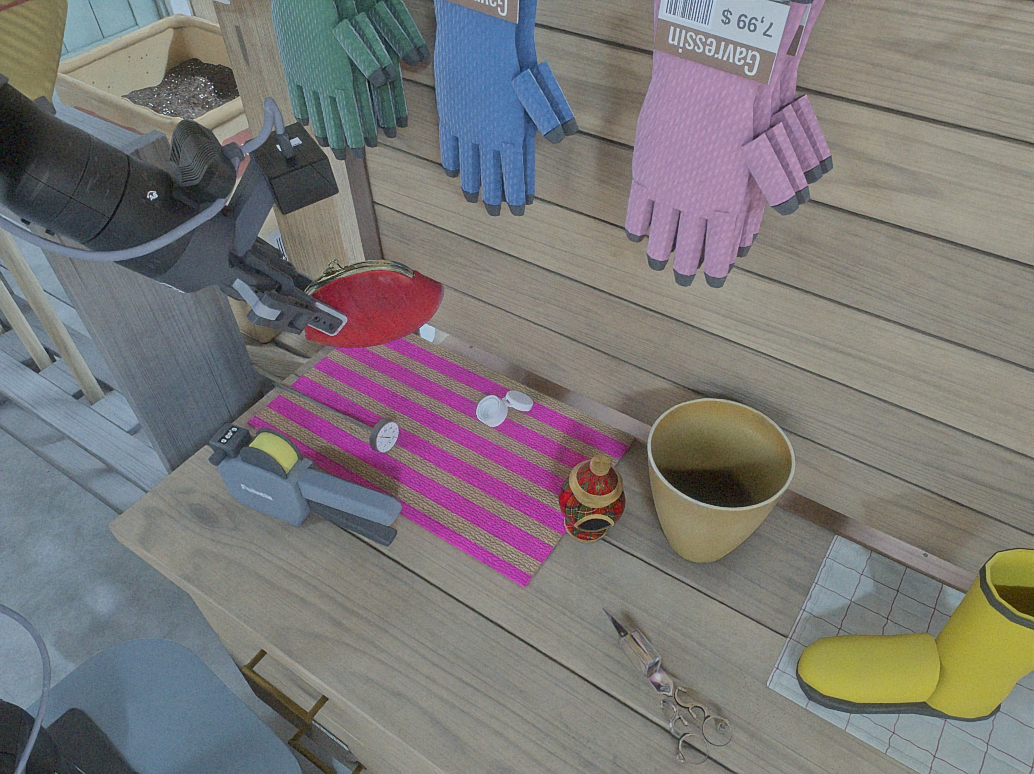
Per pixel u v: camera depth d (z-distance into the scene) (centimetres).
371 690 80.7
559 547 91.9
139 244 53.8
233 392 130.3
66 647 153.4
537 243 92.5
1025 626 62.2
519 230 92.9
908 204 64.8
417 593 88.2
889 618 84.6
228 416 131.5
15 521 174.4
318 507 91.3
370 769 114.8
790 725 77.2
